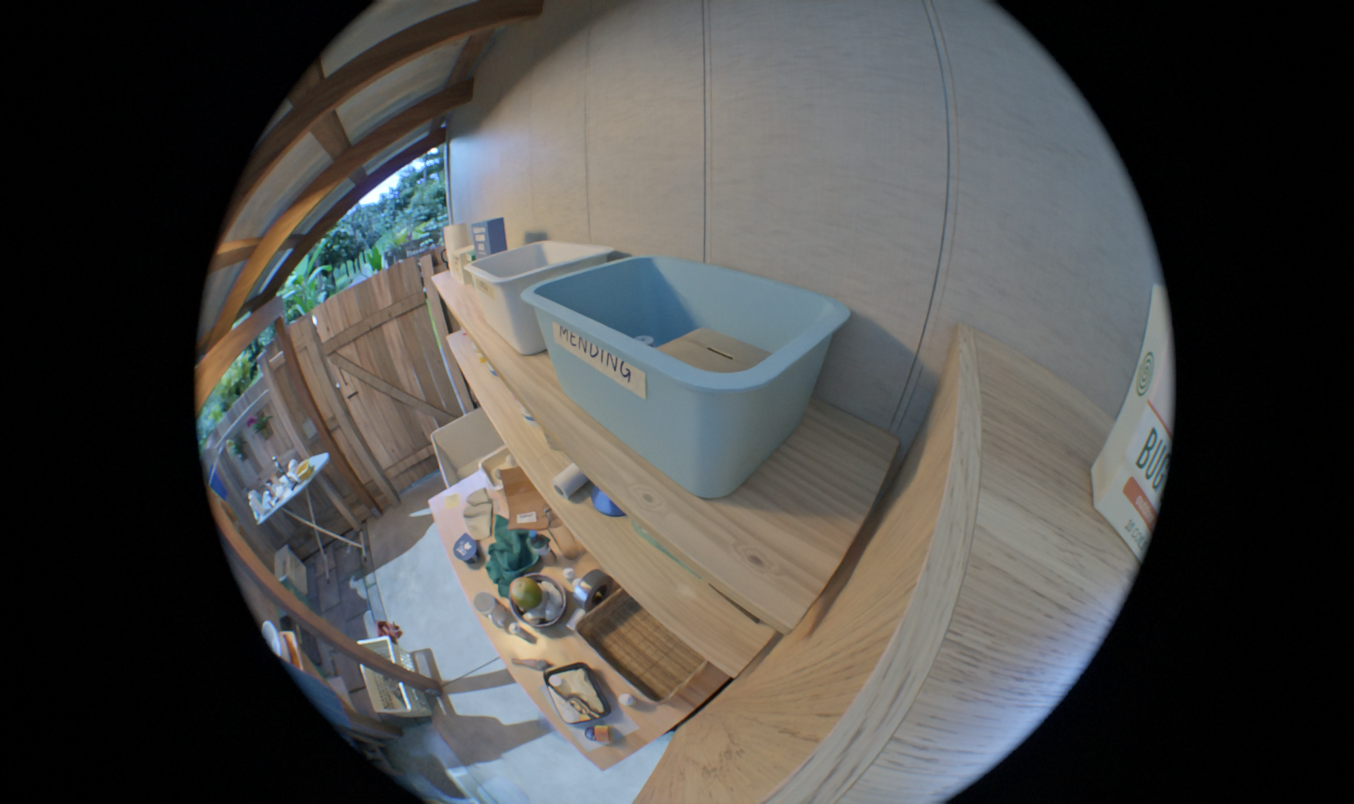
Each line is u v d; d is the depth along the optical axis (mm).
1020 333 193
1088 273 98
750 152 329
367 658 460
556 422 376
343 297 1266
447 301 842
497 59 604
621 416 312
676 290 459
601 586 812
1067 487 70
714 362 299
